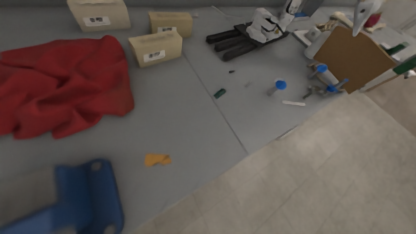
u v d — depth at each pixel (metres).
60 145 0.233
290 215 1.110
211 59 0.438
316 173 1.356
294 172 1.308
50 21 0.365
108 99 0.264
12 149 0.216
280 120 0.374
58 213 0.117
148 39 0.328
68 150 0.232
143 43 0.318
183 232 0.909
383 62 0.381
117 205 0.201
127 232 0.199
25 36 0.325
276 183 1.215
